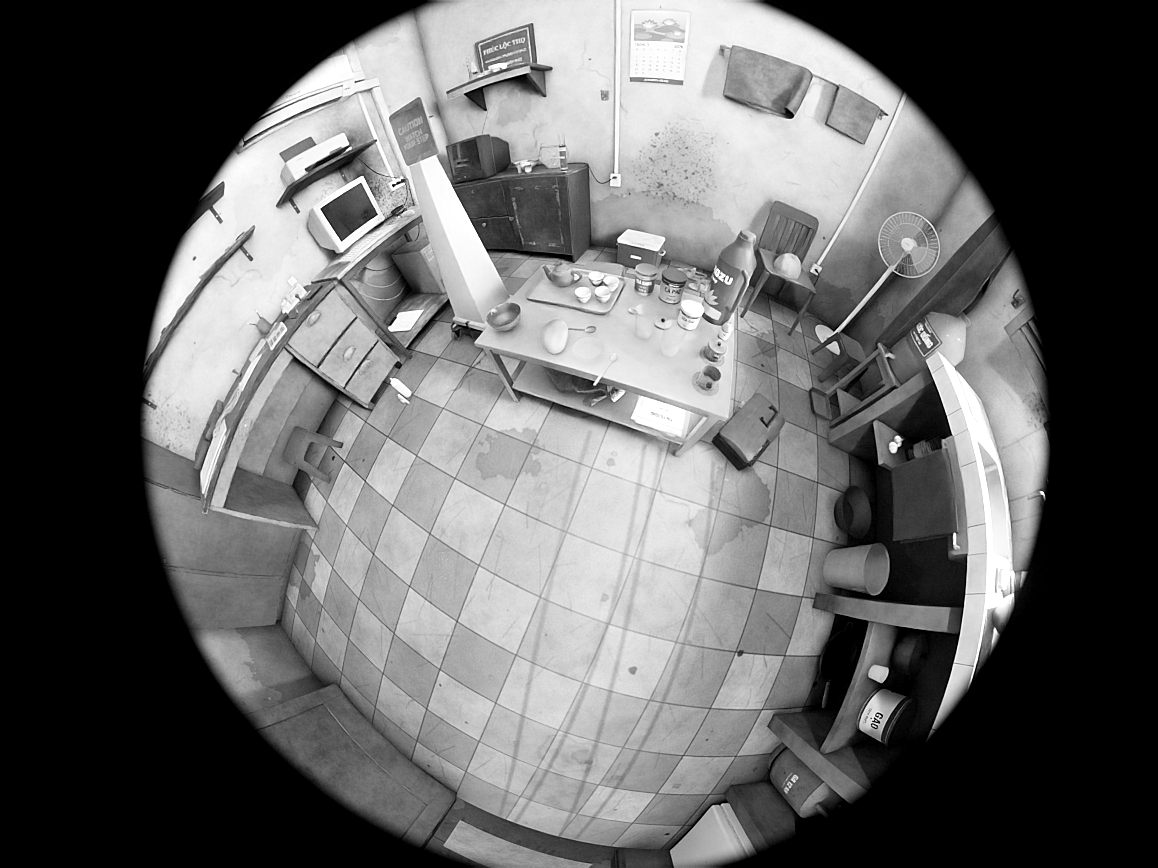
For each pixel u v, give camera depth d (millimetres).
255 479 659
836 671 520
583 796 372
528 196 1267
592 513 984
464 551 912
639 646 748
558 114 882
